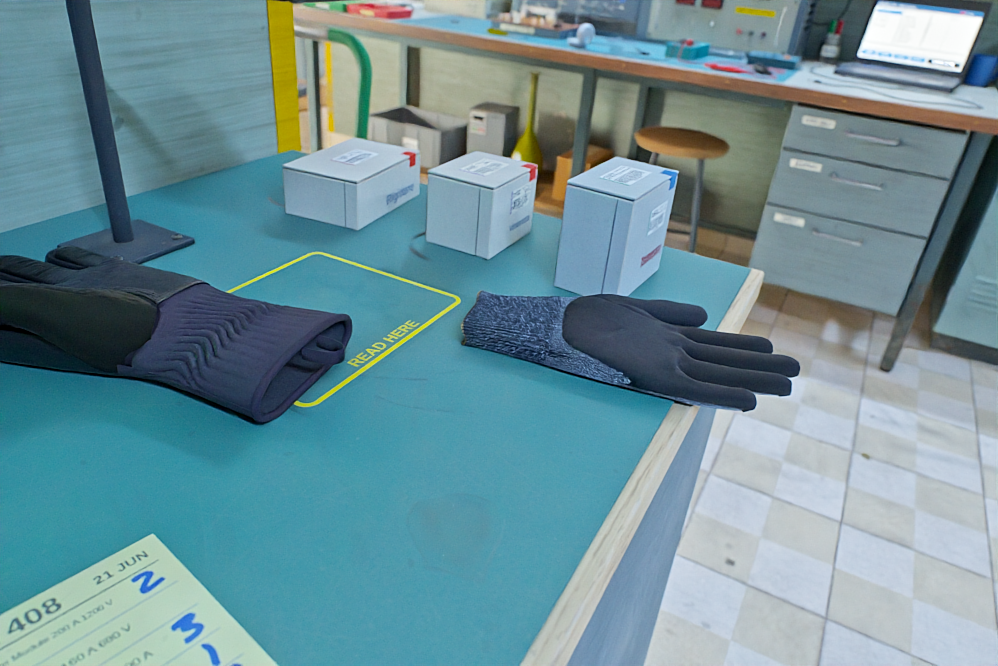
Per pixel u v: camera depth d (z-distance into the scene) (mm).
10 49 602
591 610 350
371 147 769
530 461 411
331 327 497
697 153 2243
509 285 612
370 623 308
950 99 2000
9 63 604
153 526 346
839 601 1421
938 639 1360
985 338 2260
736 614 1373
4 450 384
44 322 415
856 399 2082
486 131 2939
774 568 1484
